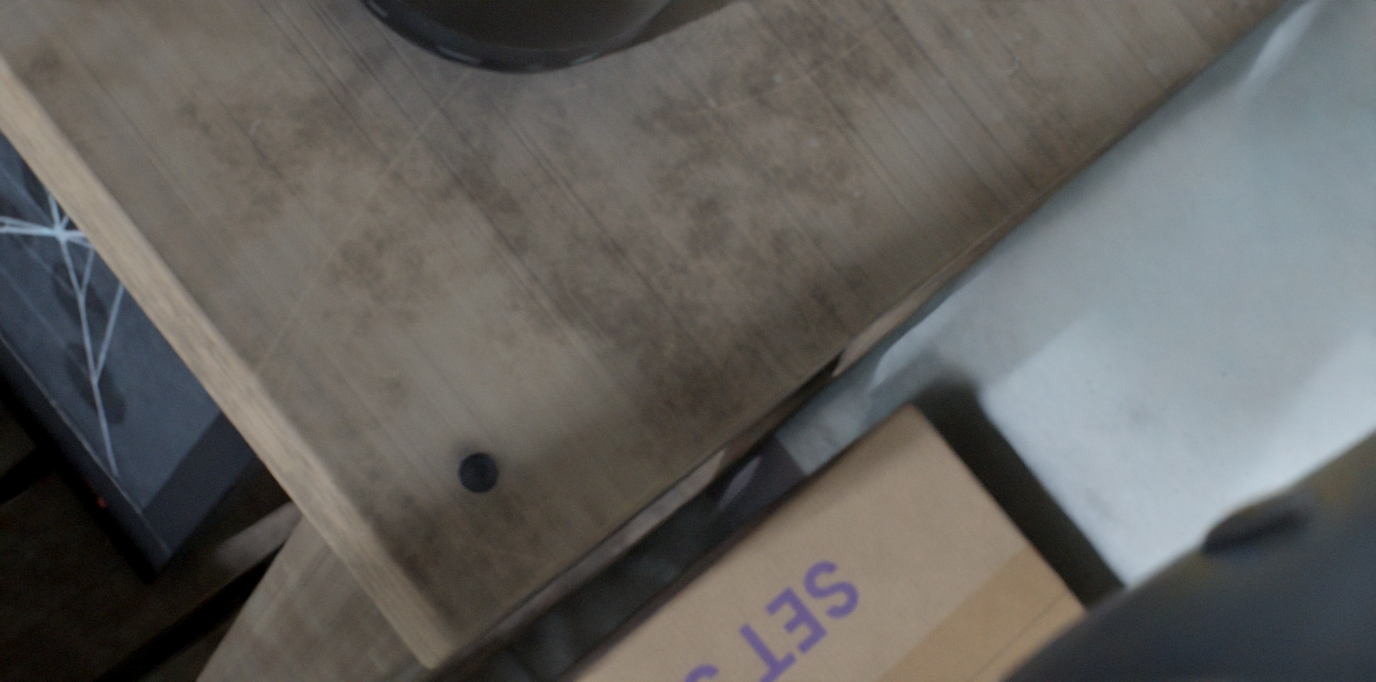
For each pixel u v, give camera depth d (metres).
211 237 0.371
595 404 0.382
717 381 0.389
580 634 1.165
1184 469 0.889
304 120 0.382
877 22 0.420
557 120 0.395
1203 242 0.808
